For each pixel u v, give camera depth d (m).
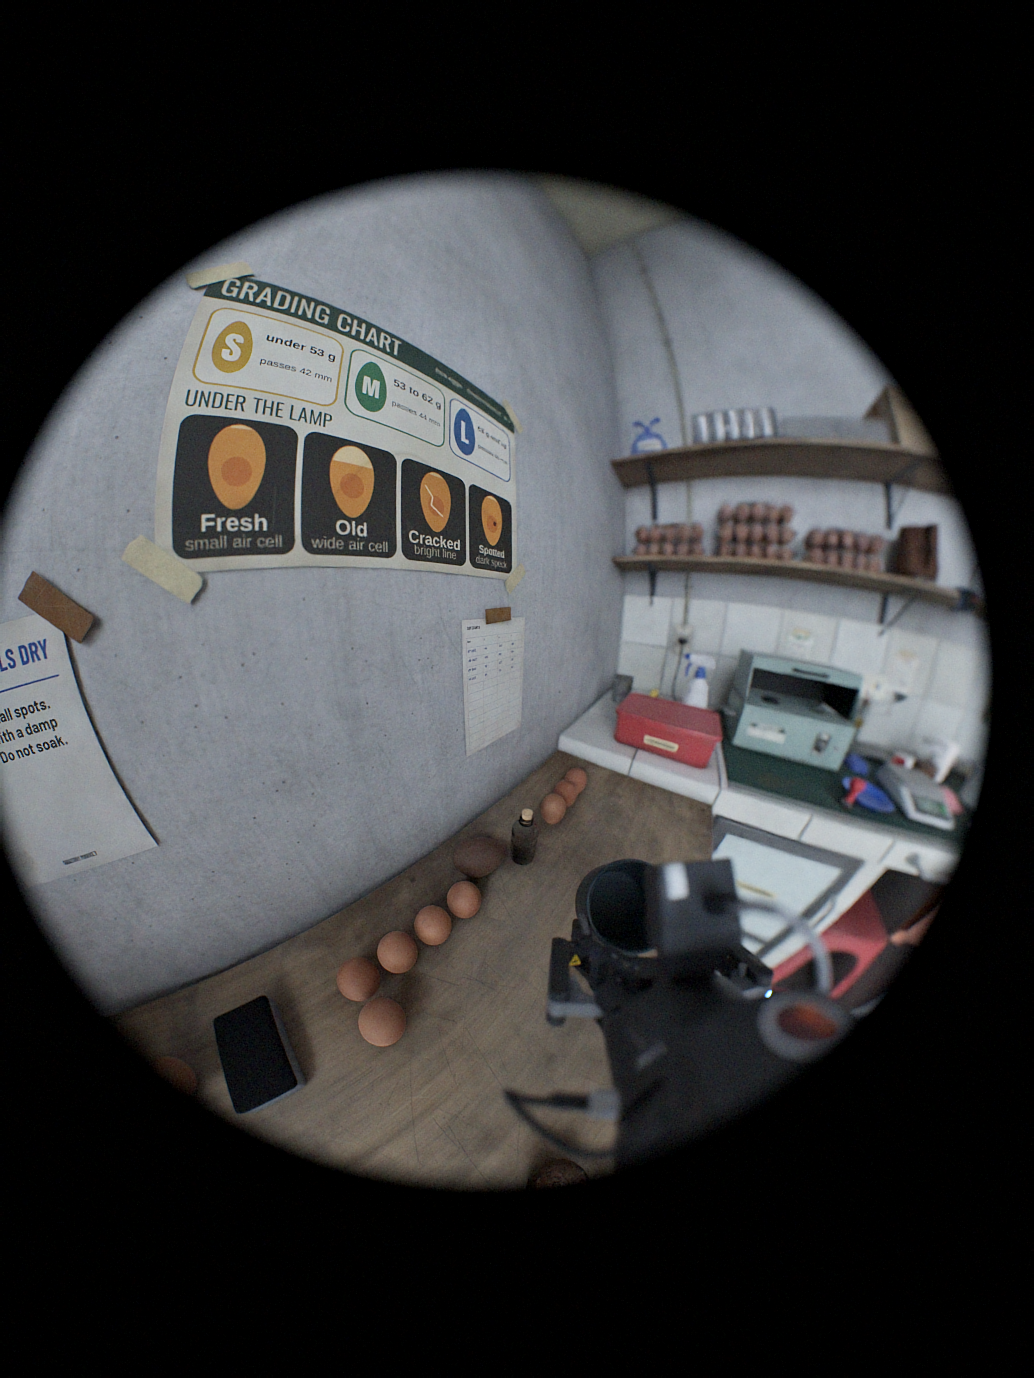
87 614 0.059
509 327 0.234
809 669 0.342
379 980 0.147
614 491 0.697
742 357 0.289
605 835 0.355
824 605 0.413
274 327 0.073
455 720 0.344
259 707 0.167
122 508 0.062
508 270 0.177
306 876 0.208
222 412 0.085
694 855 0.281
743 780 0.363
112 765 0.079
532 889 0.278
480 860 0.282
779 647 0.545
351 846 0.250
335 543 0.185
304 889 0.206
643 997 0.056
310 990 0.133
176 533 0.095
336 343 0.113
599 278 0.388
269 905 0.174
